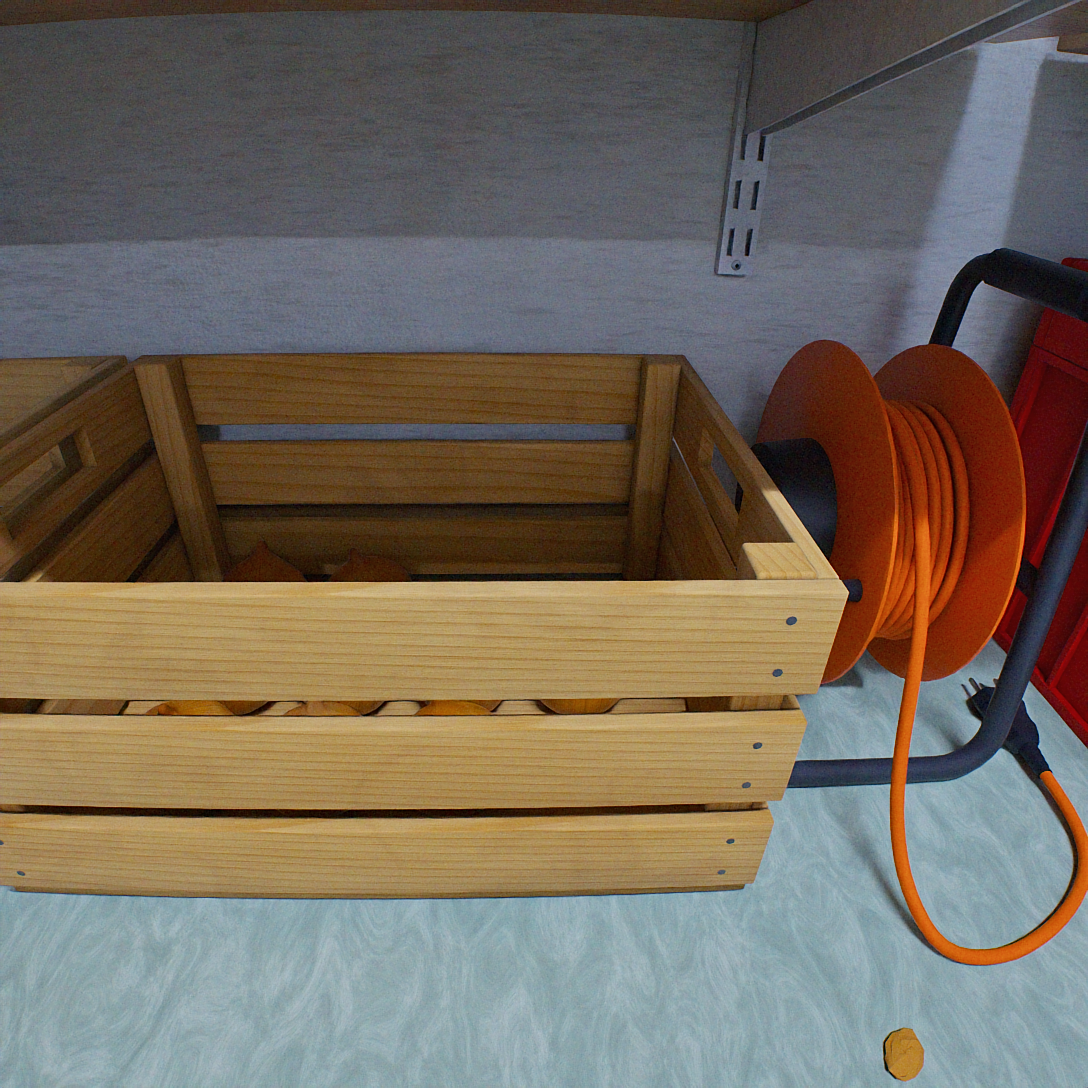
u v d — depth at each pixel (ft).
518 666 0.873
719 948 1.123
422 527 1.860
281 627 0.827
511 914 1.170
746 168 1.528
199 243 1.602
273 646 0.842
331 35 1.393
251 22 1.371
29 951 1.072
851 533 1.272
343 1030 1.002
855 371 1.252
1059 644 1.611
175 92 1.432
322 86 1.443
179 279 1.644
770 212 1.615
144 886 1.110
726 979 1.079
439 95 1.463
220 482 1.765
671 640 0.859
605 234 1.632
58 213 1.547
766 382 1.844
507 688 0.892
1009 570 1.166
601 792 1.011
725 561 1.296
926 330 1.779
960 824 1.329
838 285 1.711
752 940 1.134
